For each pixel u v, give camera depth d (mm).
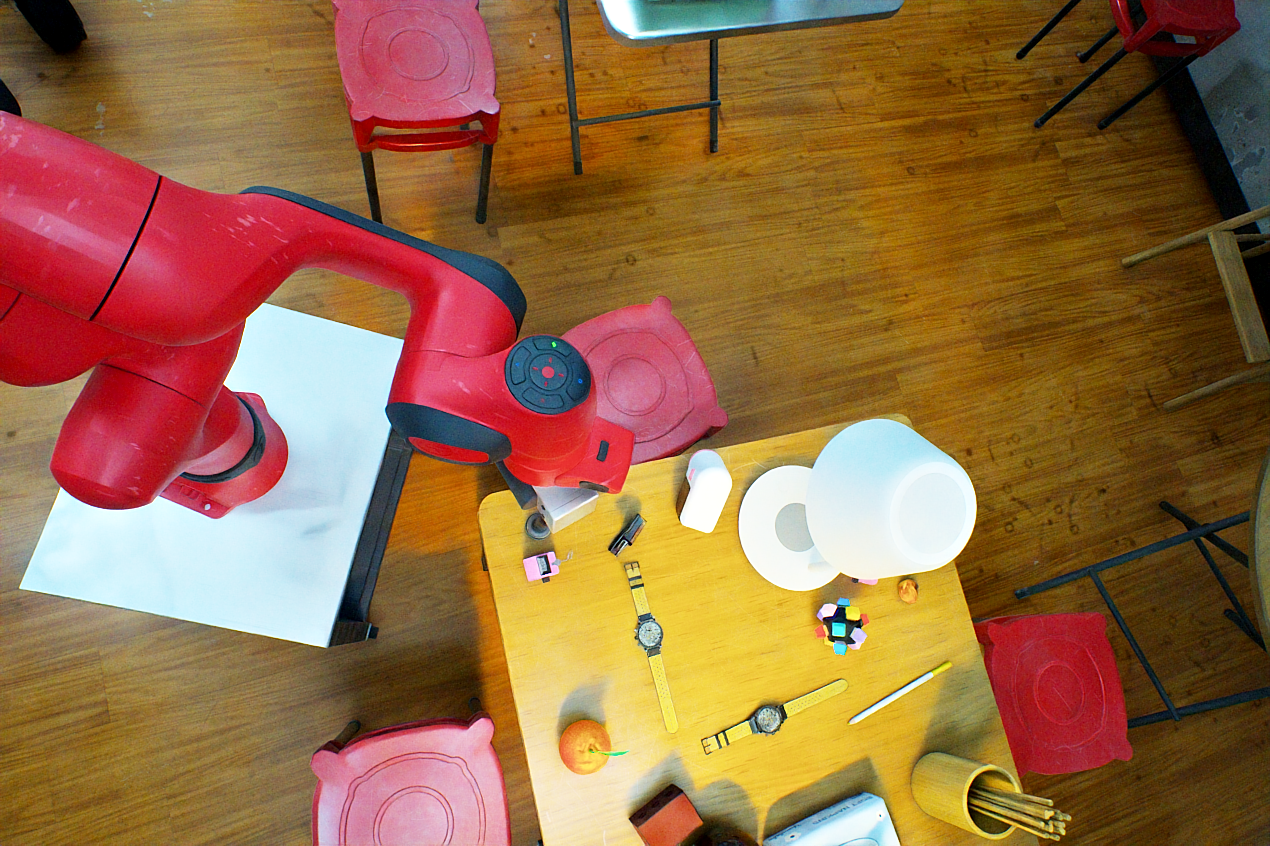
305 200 603
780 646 1172
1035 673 1573
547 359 638
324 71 2005
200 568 1089
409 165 2002
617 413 1488
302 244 589
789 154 2291
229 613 1085
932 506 879
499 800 1284
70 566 1053
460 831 1262
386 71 1536
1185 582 2278
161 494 1091
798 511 1209
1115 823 2050
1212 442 2422
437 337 667
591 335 1512
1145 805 2083
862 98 2404
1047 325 2373
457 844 1256
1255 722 2224
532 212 2053
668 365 1536
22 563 1602
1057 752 1544
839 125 2359
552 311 2004
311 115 1970
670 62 2266
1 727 1532
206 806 1581
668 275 2106
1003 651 1566
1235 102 2548
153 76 1897
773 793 1120
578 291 2033
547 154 2103
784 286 2184
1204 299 2551
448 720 1369
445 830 1257
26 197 461
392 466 1608
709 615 1157
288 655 1679
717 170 2219
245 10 1992
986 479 2197
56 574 1047
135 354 745
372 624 1733
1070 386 2341
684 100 2247
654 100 2223
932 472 876
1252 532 1445
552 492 808
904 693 1194
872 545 885
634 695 1105
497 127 1621
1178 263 2560
